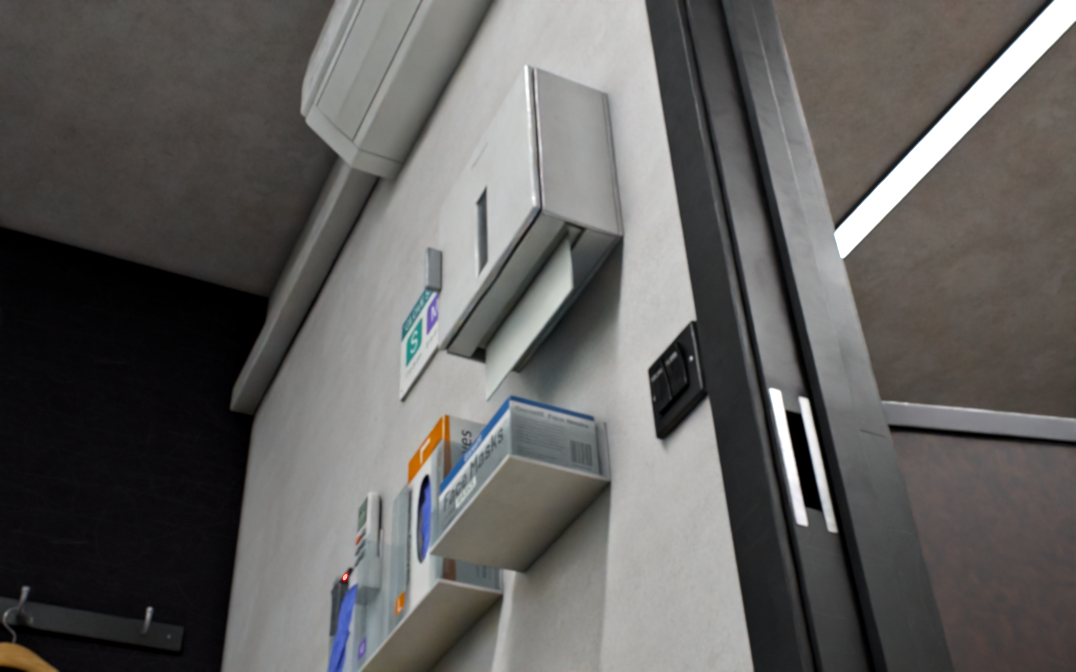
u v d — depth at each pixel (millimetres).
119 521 2884
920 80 2976
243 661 2600
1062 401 4043
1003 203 3316
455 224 1598
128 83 2886
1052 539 1275
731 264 1136
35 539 2768
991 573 1231
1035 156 3186
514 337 1454
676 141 1296
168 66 2853
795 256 1158
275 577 2528
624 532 1209
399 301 2195
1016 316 3691
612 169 1452
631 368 1286
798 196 1223
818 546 956
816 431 1038
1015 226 3387
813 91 2989
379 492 2006
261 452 3006
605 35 1601
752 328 1087
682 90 1315
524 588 1391
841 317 1153
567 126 1462
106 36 2781
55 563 2756
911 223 3361
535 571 1375
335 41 2313
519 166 1424
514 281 1436
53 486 2862
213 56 2836
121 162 3074
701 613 1047
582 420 1306
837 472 1005
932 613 968
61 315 3148
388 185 2501
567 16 1758
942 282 3557
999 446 1343
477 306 1471
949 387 3957
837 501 996
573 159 1429
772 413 1026
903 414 1337
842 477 999
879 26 2848
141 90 2903
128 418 3057
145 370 3162
